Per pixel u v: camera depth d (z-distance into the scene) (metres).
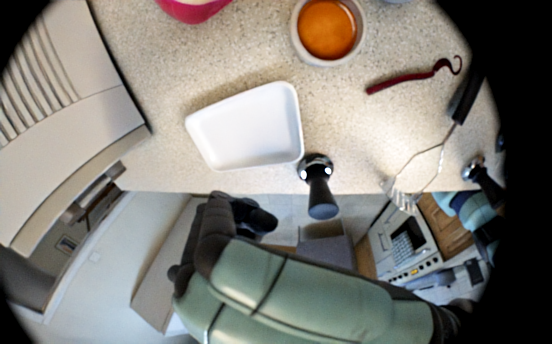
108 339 0.714
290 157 0.199
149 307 1.013
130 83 0.180
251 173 0.264
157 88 0.181
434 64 0.062
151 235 1.483
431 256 0.525
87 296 0.712
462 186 0.122
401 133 0.132
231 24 0.109
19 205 0.058
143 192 1.422
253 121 0.182
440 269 0.415
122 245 1.140
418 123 0.113
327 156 0.195
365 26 0.053
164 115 0.215
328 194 0.153
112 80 0.153
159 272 1.298
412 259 0.670
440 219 0.515
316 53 0.087
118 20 0.104
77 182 0.125
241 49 0.127
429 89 0.082
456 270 0.382
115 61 0.152
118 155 0.179
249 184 0.288
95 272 0.842
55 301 0.448
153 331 1.217
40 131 0.078
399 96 0.106
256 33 0.112
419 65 0.073
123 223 1.180
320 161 0.192
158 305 1.022
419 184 0.167
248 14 0.098
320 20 0.068
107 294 0.886
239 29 0.111
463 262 0.285
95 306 0.744
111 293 0.924
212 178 0.306
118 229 1.123
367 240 1.574
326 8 0.060
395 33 0.065
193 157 0.273
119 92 0.168
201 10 0.088
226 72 0.149
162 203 1.671
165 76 0.165
